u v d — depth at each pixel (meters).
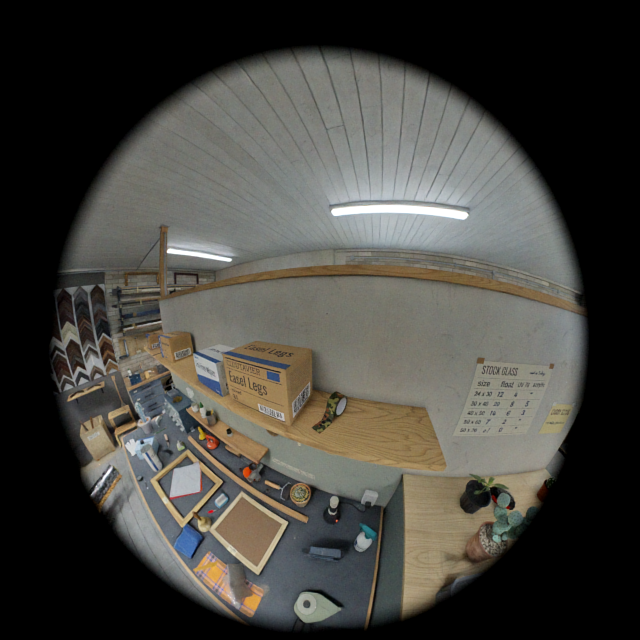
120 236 0.724
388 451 0.311
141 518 0.554
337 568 0.349
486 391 0.352
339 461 0.621
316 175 0.741
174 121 0.196
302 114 0.333
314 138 0.463
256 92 0.210
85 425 0.744
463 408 0.396
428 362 0.422
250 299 0.616
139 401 1.541
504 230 0.710
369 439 0.354
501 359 0.317
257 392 0.418
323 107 0.302
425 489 0.434
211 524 0.454
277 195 0.939
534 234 0.509
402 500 0.446
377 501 0.608
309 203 1.074
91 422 0.842
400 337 0.441
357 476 0.607
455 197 0.658
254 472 0.756
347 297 0.475
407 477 0.508
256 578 0.279
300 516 0.582
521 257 0.932
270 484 0.745
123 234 0.727
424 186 0.674
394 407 0.470
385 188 0.797
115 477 0.608
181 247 1.528
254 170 0.644
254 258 2.739
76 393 0.712
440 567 0.160
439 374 0.414
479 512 0.258
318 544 0.458
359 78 0.173
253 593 0.217
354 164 0.626
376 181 0.745
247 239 1.757
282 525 0.529
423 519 0.325
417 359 0.434
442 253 1.750
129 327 1.592
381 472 0.554
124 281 1.472
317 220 1.385
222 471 0.780
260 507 0.605
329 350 0.537
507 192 0.379
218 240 1.626
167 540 0.282
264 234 1.675
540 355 0.241
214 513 0.516
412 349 0.434
